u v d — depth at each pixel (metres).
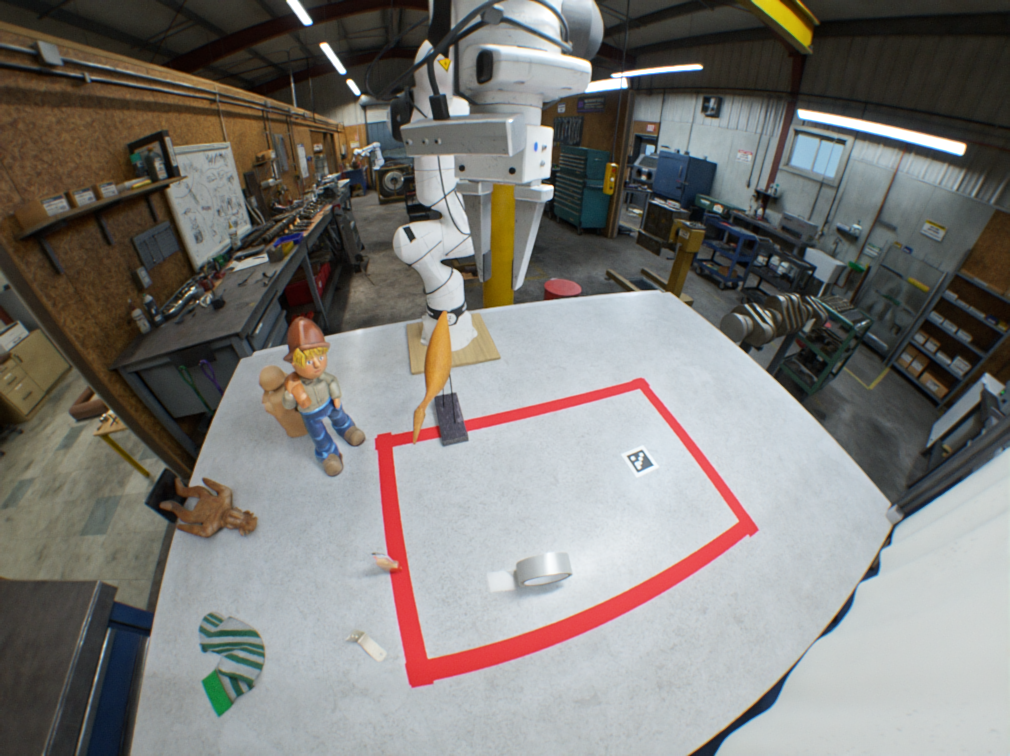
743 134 4.023
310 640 0.365
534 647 0.396
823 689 0.206
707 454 0.691
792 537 0.492
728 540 0.515
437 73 0.346
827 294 3.423
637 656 0.371
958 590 0.143
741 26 2.828
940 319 1.770
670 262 4.277
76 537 0.848
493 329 1.083
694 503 0.592
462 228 0.745
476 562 0.512
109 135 0.702
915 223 1.937
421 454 0.693
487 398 0.835
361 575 0.473
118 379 0.908
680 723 0.272
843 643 0.249
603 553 0.524
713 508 0.577
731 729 0.518
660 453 0.700
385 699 0.314
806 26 1.144
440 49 0.136
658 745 0.252
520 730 0.291
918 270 2.055
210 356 1.068
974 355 1.523
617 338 1.066
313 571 0.463
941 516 0.287
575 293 2.417
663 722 0.279
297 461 0.648
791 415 0.781
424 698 0.323
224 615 0.355
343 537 0.525
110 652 0.250
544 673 0.362
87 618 0.239
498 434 0.745
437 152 0.188
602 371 0.929
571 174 4.583
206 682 0.255
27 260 0.431
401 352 0.976
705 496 0.602
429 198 0.675
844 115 2.194
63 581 0.260
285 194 3.312
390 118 0.483
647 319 1.177
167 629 0.297
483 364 0.940
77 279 0.670
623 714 0.299
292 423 0.669
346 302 3.042
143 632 0.365
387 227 5.243
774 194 3.852
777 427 0.747
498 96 0.182
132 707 0.229
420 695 0.326
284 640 0.354
